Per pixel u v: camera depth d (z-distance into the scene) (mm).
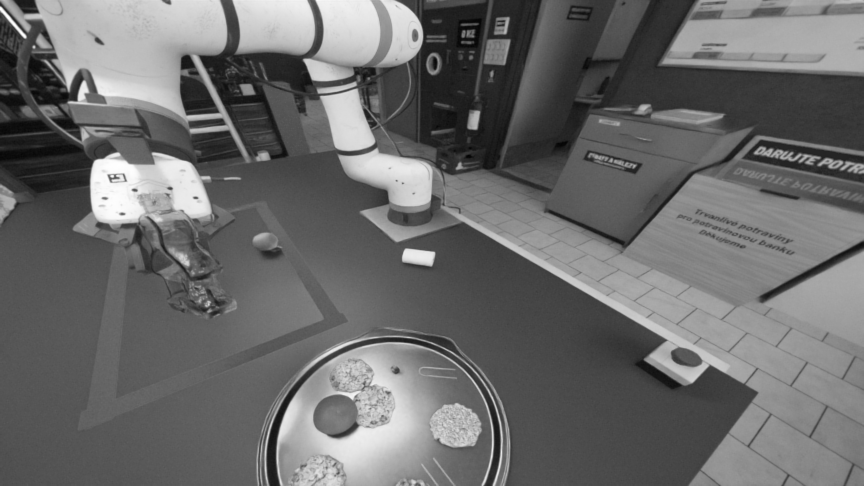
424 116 3565
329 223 980
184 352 570
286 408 482
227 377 528
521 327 624
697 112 1516
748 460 952
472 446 439
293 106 3079
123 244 311
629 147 1620
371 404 478
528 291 715
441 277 756
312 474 398
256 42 360
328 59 463
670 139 1458
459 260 816
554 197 2170
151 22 274
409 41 530
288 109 3076
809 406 1095
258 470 402
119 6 253
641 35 1630
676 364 503
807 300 1387
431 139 3671
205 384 517
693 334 1365
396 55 536
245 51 368
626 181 1715
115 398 496
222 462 421
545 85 2615
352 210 1057
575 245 1964
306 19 383
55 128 325
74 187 2213
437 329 619
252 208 1066
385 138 4150
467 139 3146
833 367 1228
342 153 843
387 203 1104
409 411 480
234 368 542
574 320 641
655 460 426
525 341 595
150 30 279
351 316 647
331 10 400
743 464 942
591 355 569
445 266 794
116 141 286
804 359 1259
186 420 467
